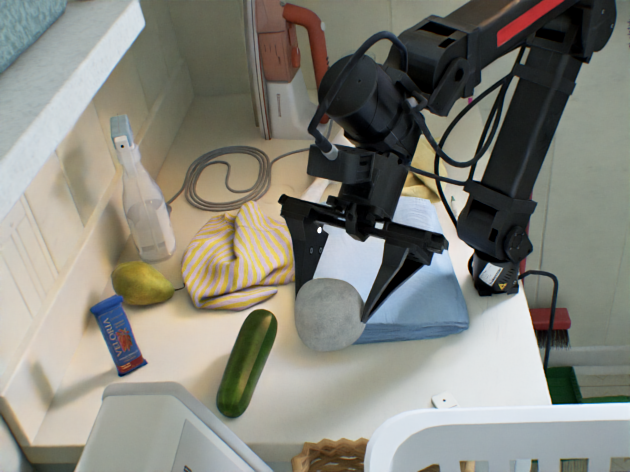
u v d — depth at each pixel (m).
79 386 0.877
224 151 1.314
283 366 0.871
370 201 0.631
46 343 0.853
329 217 0.666
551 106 0.813
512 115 0.837
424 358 0.859
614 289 1.804
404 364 0.854
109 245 1.049
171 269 1.049
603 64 1.439
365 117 0.599
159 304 0.987
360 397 0.820
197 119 1.438
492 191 0.843
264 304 0.966
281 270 1.010
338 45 1.448
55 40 0.387
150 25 1.306
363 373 0.849
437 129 1.308
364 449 0.675
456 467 0.486
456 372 0.836
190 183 1.231
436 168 0.887
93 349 0.928
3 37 0.350
